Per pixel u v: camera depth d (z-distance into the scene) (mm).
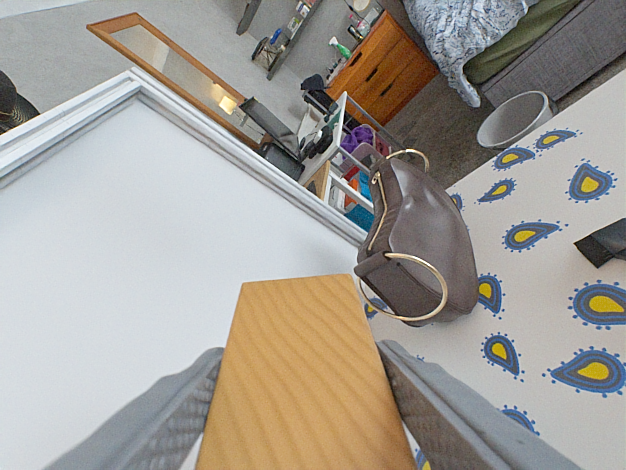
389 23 2458
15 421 236
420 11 1938
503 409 306
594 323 284
